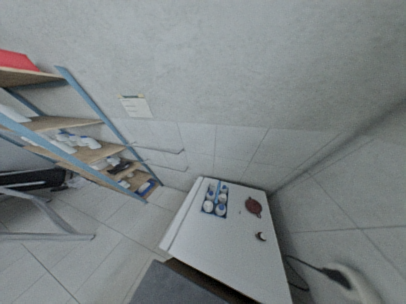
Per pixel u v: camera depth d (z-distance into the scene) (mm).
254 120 401
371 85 248
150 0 257
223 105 395
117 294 689
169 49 318
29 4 346
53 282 736
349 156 340
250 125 421
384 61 219
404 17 181
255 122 405
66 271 784
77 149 853
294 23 219
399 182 231
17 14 382
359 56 224
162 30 291
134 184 1153
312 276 360
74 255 865
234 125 444
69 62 467
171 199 1353
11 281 742
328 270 267
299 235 452
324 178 405
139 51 348
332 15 200
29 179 1243
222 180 861
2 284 730
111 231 1024
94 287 715
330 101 292
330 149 392
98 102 612
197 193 692
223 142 538
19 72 403
